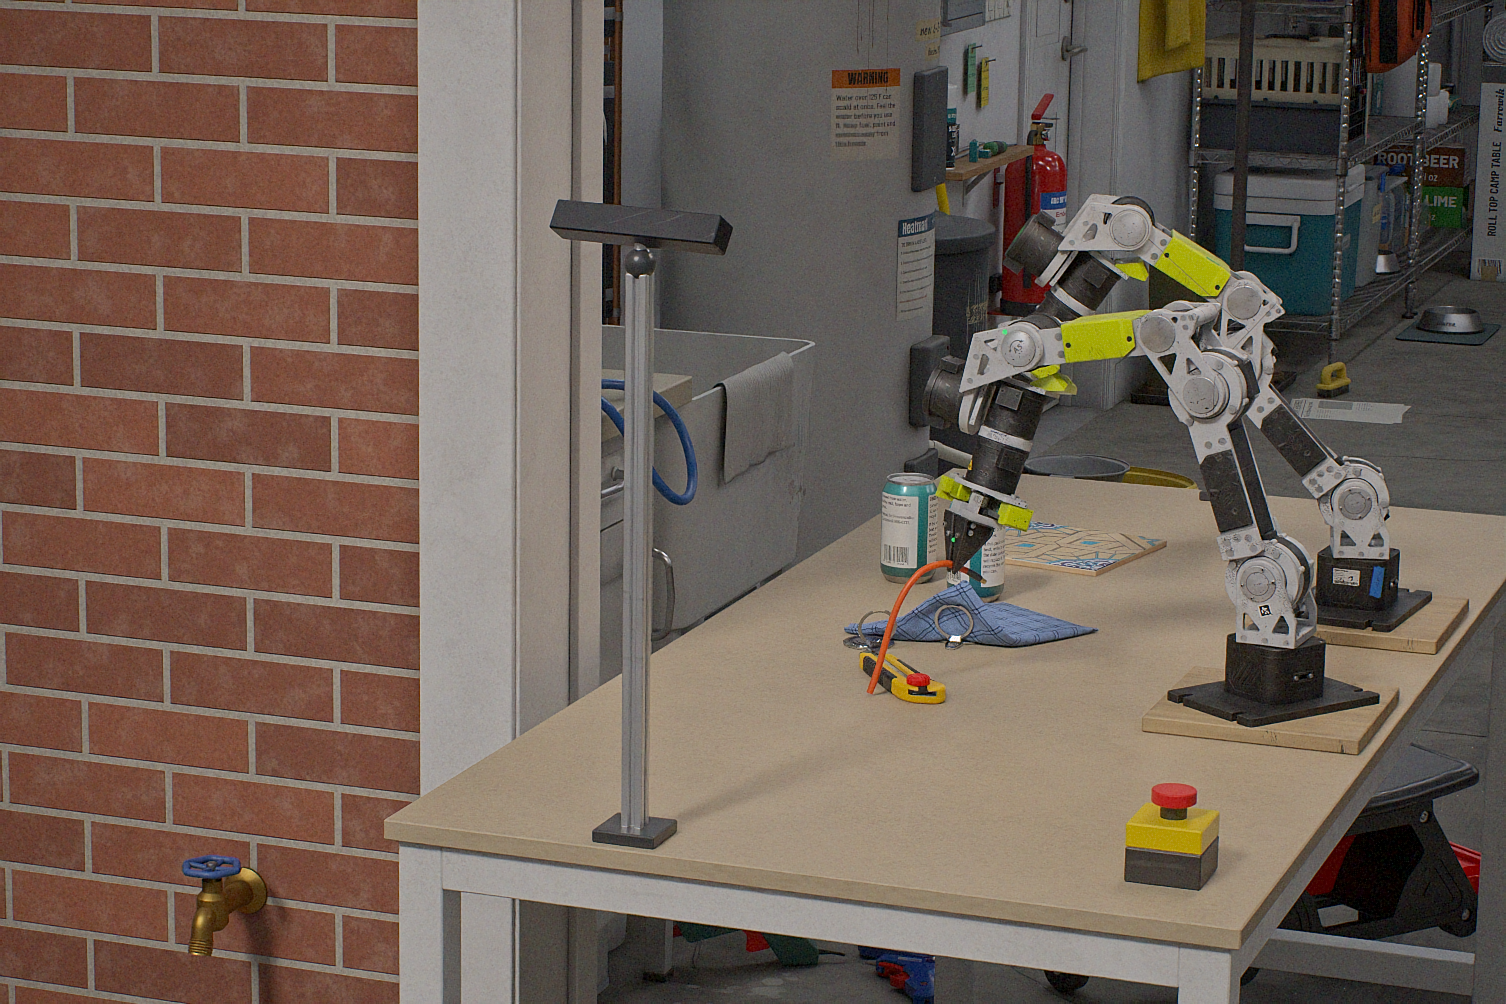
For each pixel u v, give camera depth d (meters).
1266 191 10.341
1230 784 3.515
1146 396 9.881
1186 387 3.685
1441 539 4.583
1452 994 5.340
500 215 3.688
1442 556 4.490
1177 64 9.869
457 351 3.734
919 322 6.245
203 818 3.979
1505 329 11.208
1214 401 3.676
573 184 3.805
